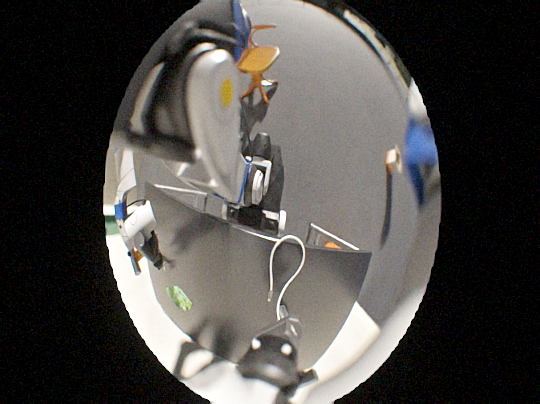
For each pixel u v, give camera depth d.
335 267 0.275
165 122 0.053
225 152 0.124
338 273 0.274
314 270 0.276
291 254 0.279
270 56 0.636
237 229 0.282
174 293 0.270
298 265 0.278
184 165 0.177
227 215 0.844
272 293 0.266
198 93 0.056
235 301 0.275
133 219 0.080
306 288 0.275
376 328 0.350
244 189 0.362
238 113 0.142
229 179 0.172
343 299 0.270
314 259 0.277
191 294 0.276
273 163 0.895
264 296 0.276
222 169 0.133
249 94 1.064
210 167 0.115
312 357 0.257
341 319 0.265
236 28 0.054
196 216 0.285
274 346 0.082
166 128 0.058
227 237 0.282
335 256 0.277
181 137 0.077
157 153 0.058
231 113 0.112
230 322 0.272
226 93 0.086
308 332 0.267
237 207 0.851
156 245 0.172
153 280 0.277
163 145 0.059
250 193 0.379
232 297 0.276
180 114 0.056
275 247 0.274
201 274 0.279
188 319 0.271
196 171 0.173
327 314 0.269
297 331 0.137
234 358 0.261
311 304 0.272
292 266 0.278
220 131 0.100
